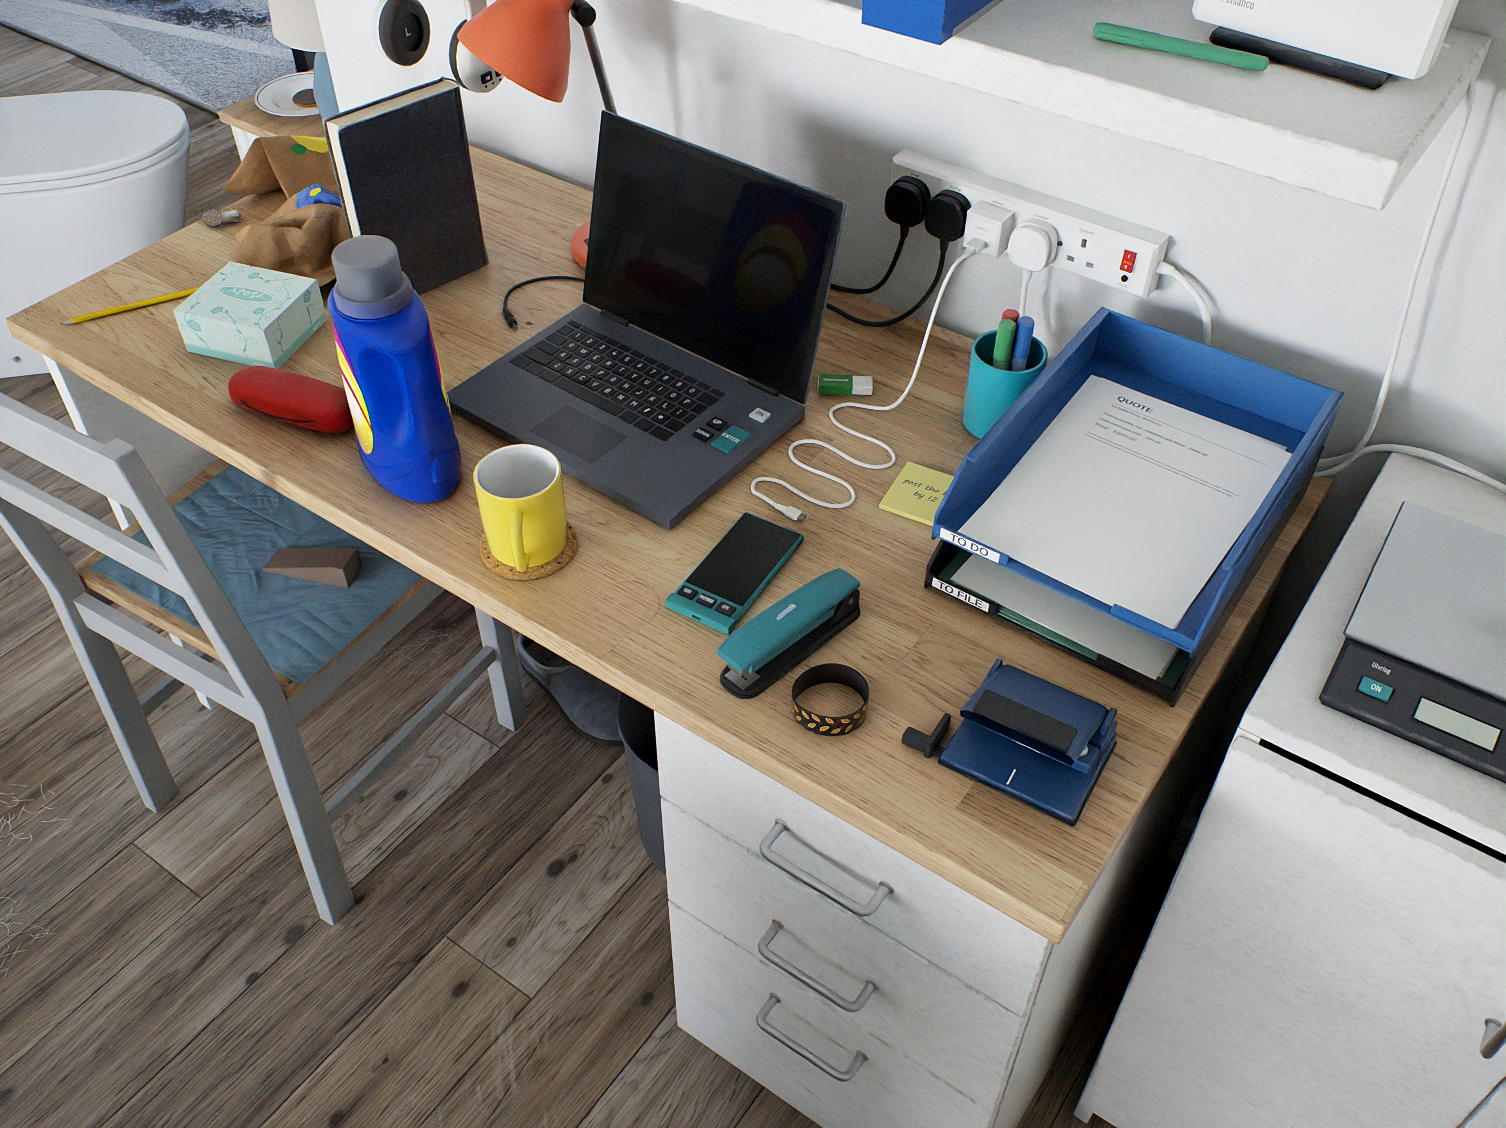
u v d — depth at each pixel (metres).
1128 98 1.015
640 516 1.335
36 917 1.828
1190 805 1.844
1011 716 1.040
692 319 1.485
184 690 2.121
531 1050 1.698
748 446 1.391
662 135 1.419
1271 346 1.364
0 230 2.492
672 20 1.577
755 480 1.370
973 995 1.178
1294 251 1.291
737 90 1.581
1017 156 1.410
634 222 1.485
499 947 1.801
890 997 1.276
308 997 1.747
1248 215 1.297
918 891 1.131
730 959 1.448
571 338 1.527
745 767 1.182
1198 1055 1.372
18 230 2.499
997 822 1.075
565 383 1.465
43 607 2.249
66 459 1.289
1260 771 1.083
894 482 1.367
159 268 1.657
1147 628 1.126
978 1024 1.204
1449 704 1.058
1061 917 1.014
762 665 1.155
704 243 1.437
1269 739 1.083
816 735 1.138
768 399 1.449
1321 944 1.161
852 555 1.297
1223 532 1.212
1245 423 1.333
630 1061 1.689
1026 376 1.360
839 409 1.463
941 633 1.224
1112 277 1.391
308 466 1.387
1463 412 1.285
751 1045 1.558
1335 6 1.002
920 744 1.118
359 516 1.332
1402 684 1.073
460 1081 1.668
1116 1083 1.500
